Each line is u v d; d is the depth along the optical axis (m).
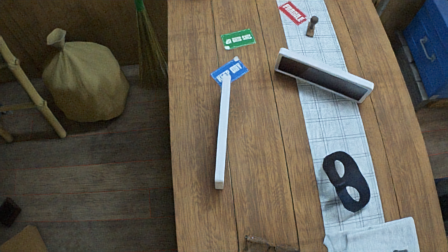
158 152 1.642
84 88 1.366
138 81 1.795
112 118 1.703
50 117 1.474
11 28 1.332
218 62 0.928
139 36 1.419
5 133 1.541
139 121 1.703
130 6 1.379
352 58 0.957
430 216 0.776
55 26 1.400
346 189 0.742
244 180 0.800
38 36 1.439
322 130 0.859
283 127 0.859
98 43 1.593
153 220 1.510
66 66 1.323
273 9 1.016
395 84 0.930
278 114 0.873
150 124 1.699
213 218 0.761
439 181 1.477
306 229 0.759
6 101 1.714
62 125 1.673
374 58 0.963
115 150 1.635
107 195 1.543
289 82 0.912
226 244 0.739
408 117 0.889
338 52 0.961
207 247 0.734
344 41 0.981
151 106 1.739
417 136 0.867
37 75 1.762
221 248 0.735
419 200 0.793
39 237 1.410
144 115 1.717
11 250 1.323
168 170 1.609
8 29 1.332
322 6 1.033
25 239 1.353
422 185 0.810
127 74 1.810
